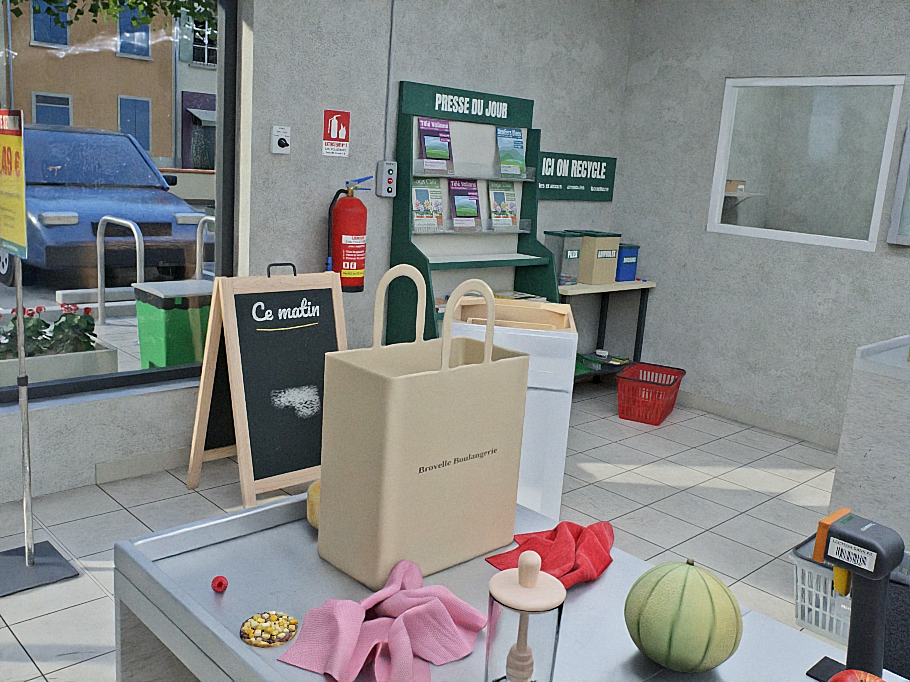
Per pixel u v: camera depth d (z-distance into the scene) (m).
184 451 3.727
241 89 3.679
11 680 2.205
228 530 1.216
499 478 1.223
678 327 5.291
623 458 4.255
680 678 0.964
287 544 1.221
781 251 4.761
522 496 2.931
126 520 3.174
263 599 1.068
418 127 4.265
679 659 0.931
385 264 4.324
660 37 5.184
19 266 2.562
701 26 4.980
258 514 1.247
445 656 0.967
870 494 2.856
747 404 5.002
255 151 3.686
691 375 5.257
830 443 4.652
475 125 4.535
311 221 3.960
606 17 5.140
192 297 4.024
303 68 3.767
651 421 4.842
